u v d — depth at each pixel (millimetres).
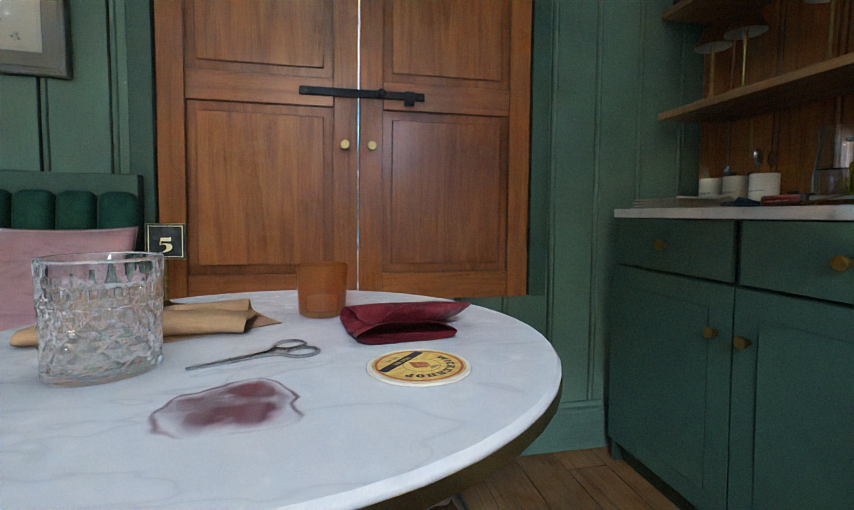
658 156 1673
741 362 1055
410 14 1428
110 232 1132
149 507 200
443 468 237
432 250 1480
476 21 1473
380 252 1441
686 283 1222
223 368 376
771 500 983
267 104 1361
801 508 921
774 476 976
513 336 487
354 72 1397
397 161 1442
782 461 958
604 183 1632
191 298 679
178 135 1303
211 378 353
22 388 332
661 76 1659
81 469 229
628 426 1460
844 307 846
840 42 1245
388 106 1425
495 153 1509
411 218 1461
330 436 264
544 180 1550
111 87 1302
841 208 849
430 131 1460
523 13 1501
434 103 1454
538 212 1551
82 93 1279
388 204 1452
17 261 1067
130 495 208
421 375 360
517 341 468
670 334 1275
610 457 1589
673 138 1682
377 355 417
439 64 1455
